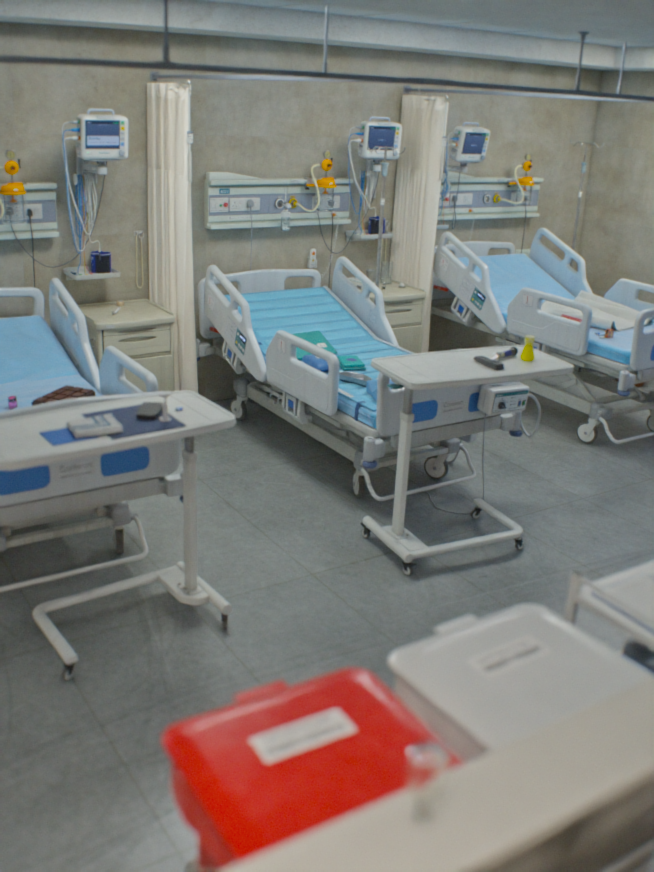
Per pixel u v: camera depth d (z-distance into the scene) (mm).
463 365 4106
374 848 1345
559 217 7587
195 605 3820
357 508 4795
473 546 4262
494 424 4776
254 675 3378
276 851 1331
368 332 5765
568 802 1450
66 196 5318
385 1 3148
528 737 1601
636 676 1969
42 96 5058
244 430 5817
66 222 5368
